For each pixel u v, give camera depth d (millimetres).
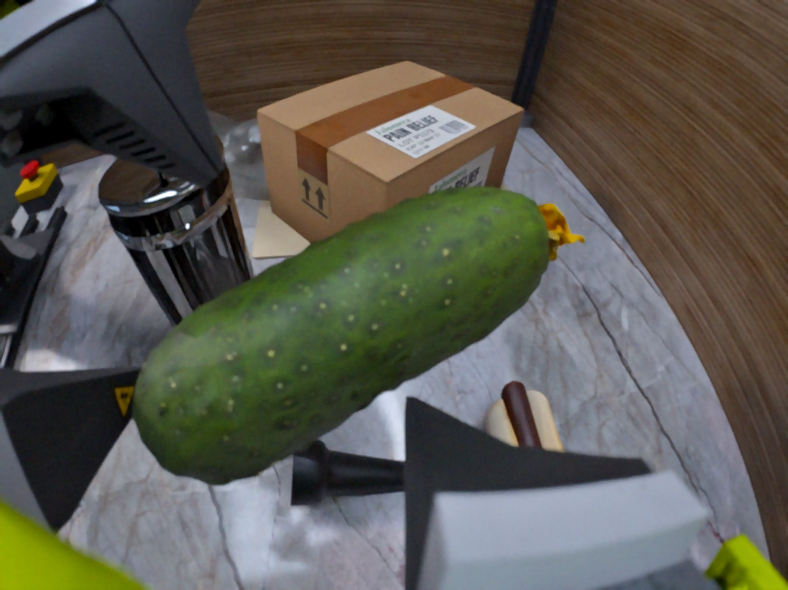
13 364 310
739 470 287
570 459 53
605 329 408
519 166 602
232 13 463
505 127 400
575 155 593
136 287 400
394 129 345
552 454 56
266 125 366
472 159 385
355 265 89
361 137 333
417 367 103
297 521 271
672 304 432
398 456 313
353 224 110
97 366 333
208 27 469
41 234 411
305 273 90
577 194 571
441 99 400
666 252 433
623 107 452
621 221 515
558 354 385
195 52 497
